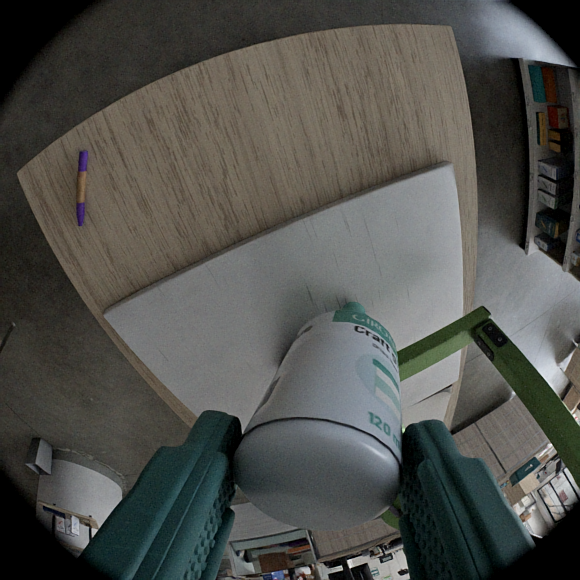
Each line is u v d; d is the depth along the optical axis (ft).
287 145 1.062
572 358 10.620
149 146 0.938
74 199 0.943
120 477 7.463
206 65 0.837
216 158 1.027
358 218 1.218
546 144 4.325
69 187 0.913
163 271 1.199
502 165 4.839
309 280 1.317
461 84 1.033
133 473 7.398
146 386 5.614
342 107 1.023
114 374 5.284
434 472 0.198
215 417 0.274
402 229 1.291
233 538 8.582
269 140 1.038
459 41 3.427
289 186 1.146
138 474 7.464
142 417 6.080
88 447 6.390
